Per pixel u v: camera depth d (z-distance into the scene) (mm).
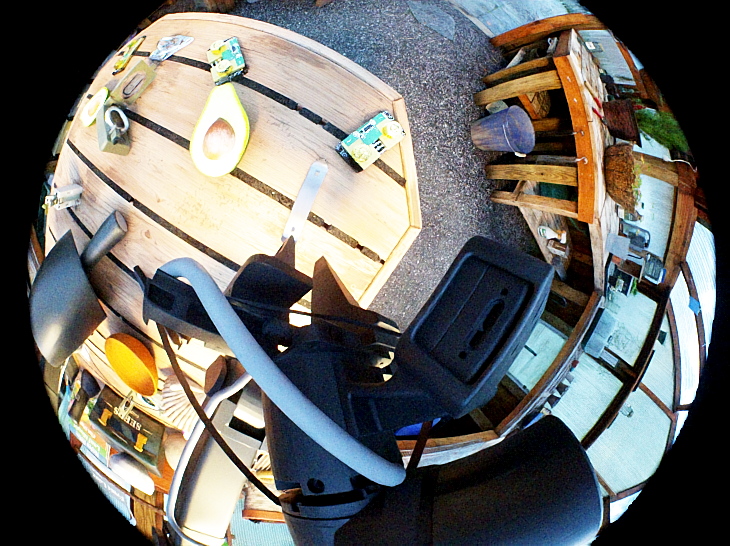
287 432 58
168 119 121
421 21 629
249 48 119
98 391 141
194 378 246
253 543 236
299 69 155
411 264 1233
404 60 764
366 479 56
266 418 67
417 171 1040
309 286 87
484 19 622
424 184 1076
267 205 208
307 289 88
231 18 75
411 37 694
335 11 510
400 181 242
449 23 649
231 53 108
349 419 62
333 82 173
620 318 909
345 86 179
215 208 189
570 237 1368
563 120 703
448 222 1203
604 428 537
